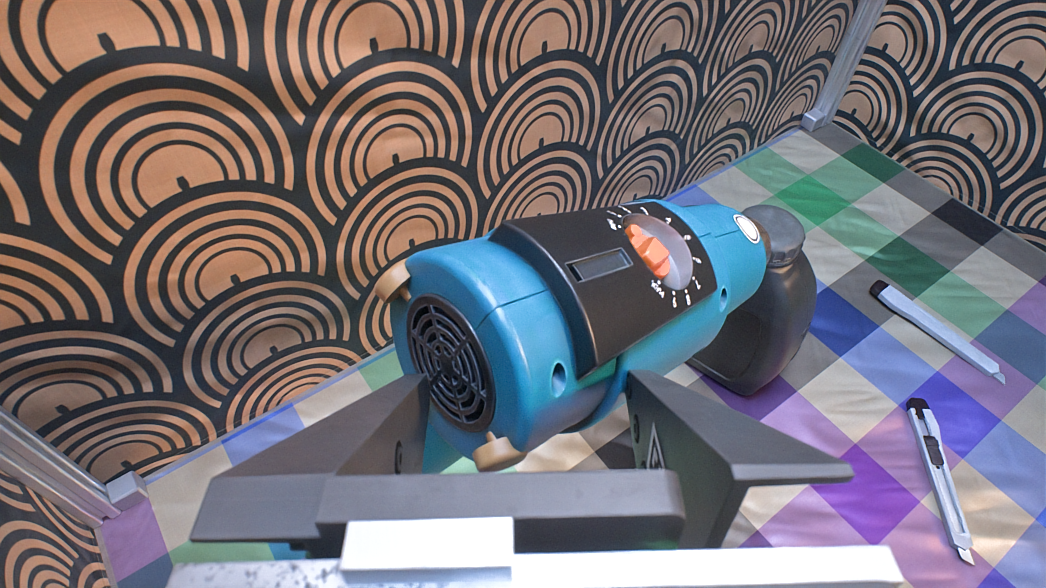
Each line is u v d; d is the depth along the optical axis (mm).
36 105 283
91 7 272
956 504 474
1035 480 495
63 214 321
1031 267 636
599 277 179
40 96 282
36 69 274
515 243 179
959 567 453
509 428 170
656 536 93
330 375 539
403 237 482
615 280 184
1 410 366
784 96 706
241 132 349
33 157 296
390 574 84
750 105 673
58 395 388
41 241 323
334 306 486
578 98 500
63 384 386
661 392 157
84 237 335
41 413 389
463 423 187
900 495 485
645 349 199
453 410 189
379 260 483
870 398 538
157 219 353
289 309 459
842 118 769
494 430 176
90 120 300
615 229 201
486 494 90
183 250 375
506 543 85
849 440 513
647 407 163
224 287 411
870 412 530
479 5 389
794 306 452
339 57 356
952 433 519
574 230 189
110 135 310
